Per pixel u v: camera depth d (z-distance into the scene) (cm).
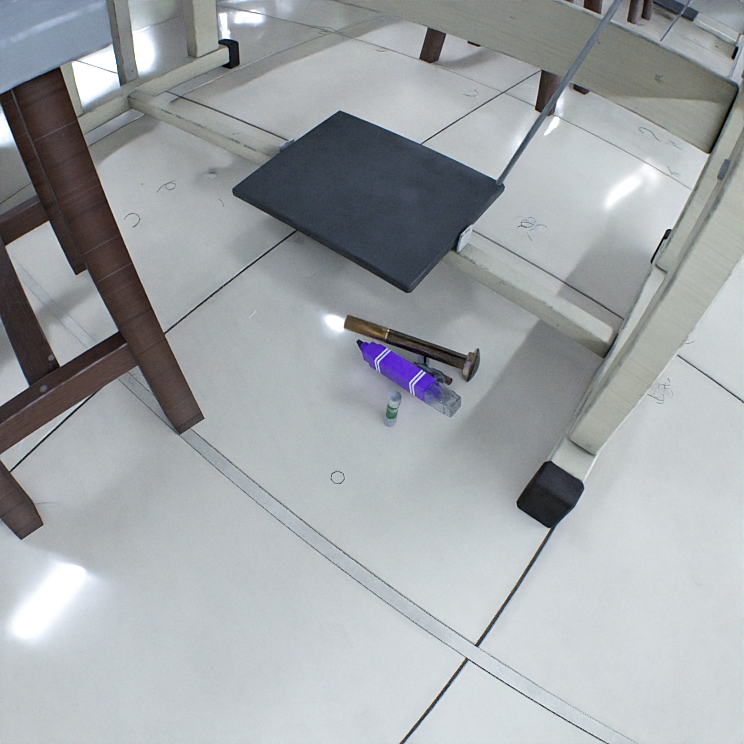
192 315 68.5
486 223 82.3
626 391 44.5
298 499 55.4
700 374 68.0
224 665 45.0
